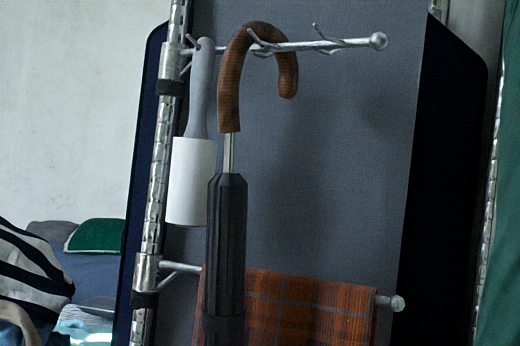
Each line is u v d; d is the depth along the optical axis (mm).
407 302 1143
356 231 921
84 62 4066
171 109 923
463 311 1190
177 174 838
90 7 4074
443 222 1142
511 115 623
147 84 1199
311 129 929
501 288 595
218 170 941
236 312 798
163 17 4029
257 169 936
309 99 932
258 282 866
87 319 3371
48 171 4066
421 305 1141
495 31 1195
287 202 931
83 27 4074
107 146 4036
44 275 1674
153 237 919
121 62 4044
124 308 1190
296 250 927
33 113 4087
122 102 4036
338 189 924
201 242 939
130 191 1195
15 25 4116
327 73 932
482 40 1304
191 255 940
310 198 928
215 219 791
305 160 929
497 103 885
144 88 1200
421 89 1152
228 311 792
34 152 4078
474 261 1148
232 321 793
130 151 4021
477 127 1142
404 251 1144
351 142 923
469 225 1137
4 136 4099
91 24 4070
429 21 1155
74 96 4065
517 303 581
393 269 913
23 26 4111
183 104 949
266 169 935
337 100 927
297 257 926
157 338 942
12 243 1655
